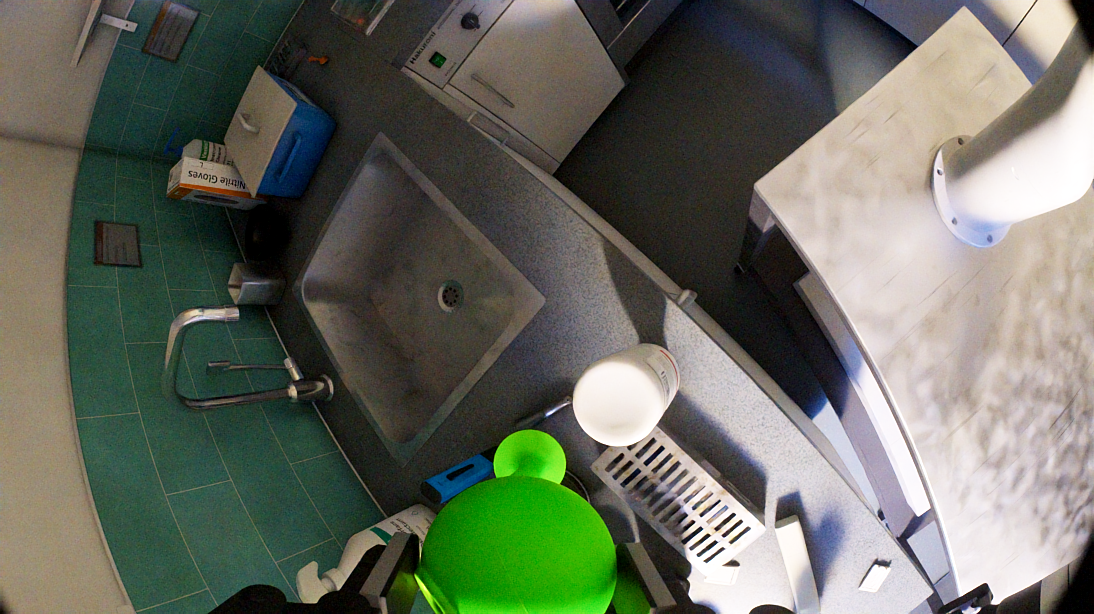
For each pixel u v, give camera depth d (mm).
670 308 463
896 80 306
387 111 685
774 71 1162
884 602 299
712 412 436
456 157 607
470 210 592
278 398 629
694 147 1305
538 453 211
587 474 501
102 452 356
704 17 1268
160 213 781
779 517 388
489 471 504
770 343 1183
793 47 1121
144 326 563
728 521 416
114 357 471
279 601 63
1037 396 211
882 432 765
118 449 382
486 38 817
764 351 1191
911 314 310
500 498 105
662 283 852
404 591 92
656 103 1364
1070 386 178
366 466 687
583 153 1490
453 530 99
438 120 627
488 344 784
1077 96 62
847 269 347
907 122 305
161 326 596
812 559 361
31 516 198
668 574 97
